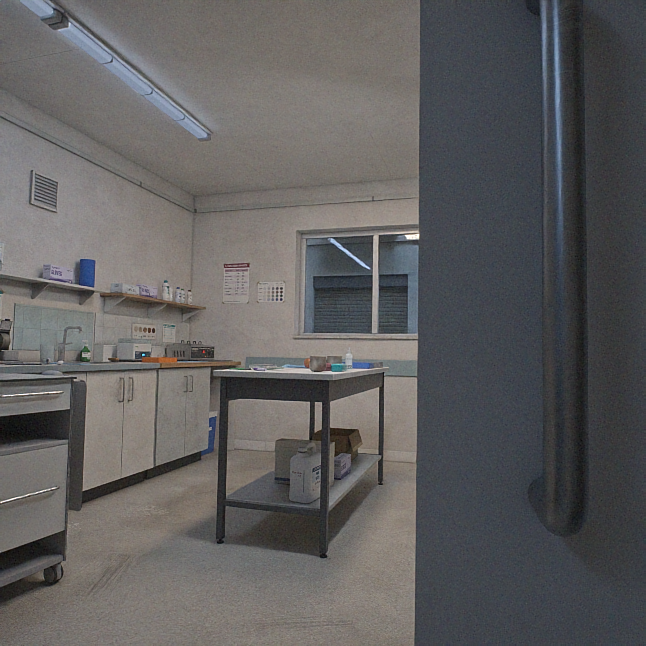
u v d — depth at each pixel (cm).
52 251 375.5
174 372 418.2
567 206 21.3
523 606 25.7
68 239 390.2
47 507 211.1
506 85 27.4
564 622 25.2
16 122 342.4
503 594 26.0
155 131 398.8
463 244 27.5
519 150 27.1
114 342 438.8
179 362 429.7
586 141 26.3
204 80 322.1
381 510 328.8
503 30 27.6
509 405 26.5
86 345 395.1
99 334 421.4
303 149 429.3
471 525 26.5
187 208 544.5
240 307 537.9
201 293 552.2
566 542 25.4
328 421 253.6
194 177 503.6
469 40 28.0
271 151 434.9
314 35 274.2
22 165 350.3
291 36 275.5
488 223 27.2
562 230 21.3
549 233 21.7
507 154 27.2
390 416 486.1
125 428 360.3
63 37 279.2
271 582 222.4
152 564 238.4
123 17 261.6
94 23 266.8
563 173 21.4
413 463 473.6
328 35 274.0
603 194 26.0
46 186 368.0
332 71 309.2
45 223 369.3
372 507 334.9
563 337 21.1
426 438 27.3
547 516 21.5
